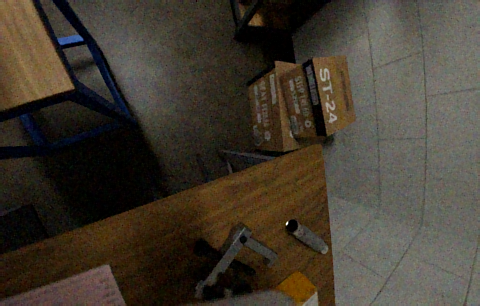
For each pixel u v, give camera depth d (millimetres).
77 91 261
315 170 361
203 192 240
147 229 207
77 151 700
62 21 628
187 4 874
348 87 744
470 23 439
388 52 680
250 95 1074
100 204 756
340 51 869
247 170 291
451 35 490
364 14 711
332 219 961
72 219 704
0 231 465
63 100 270
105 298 185
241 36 1051
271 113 898
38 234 609
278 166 307
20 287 146
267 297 101
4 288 139
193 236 238
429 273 517
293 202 334
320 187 375
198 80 941
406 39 609
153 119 845
